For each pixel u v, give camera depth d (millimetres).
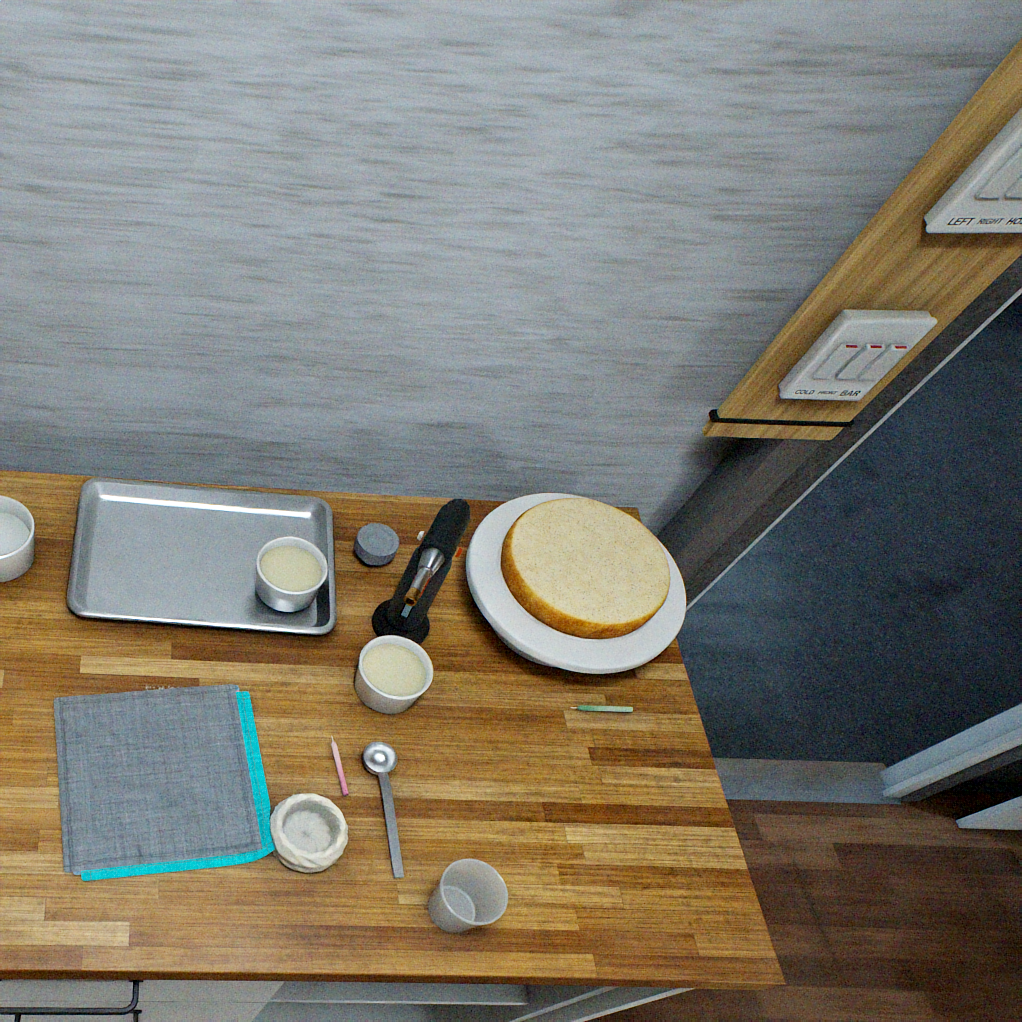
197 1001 965
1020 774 1987
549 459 1077
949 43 717
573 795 855
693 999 1722
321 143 755
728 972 786
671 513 1178
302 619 922
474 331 918
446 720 882
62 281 861
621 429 1036
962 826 1955
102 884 767
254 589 934
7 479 973
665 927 800
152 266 851
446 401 999
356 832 814
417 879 798
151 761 824
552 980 779
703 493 1123
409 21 682
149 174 775
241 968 745
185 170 774
